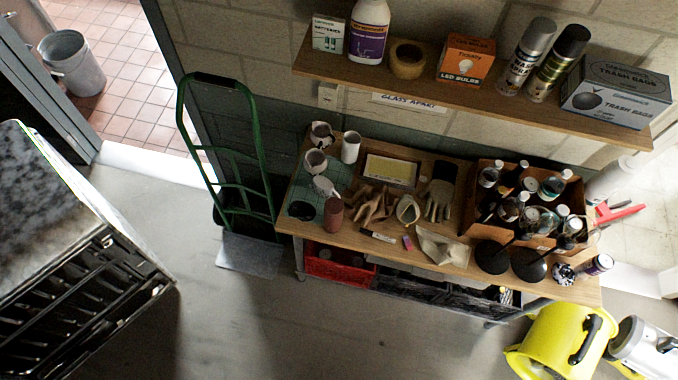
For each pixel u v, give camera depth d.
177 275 2.237
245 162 2.119
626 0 0.935
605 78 0.978
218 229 2.379
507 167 1.494
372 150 1.584
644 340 1.853
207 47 1.431
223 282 2.229
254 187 2.364
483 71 1.045
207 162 2.597
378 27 1.010
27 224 1.327
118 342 2.056
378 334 2.130
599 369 2.085
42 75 2.035
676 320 2.223
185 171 2.552
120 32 3.137
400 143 1.647
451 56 1.025
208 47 1.429
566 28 0.918
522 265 1.387
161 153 2.615
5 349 1.466
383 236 1.418
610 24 0.997
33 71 1.960
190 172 2.550
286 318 2.151
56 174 1.422
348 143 1.468
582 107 1.047
